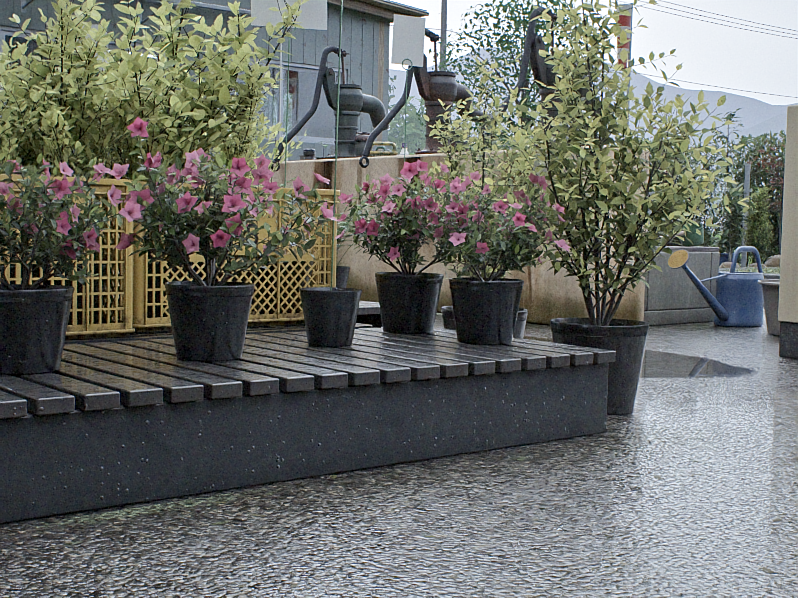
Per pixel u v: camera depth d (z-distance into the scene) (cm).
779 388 282.9
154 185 182.7
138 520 146.9
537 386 203.8
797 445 208.2
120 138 219.7
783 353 353.2
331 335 210.3
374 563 130.7
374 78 1217.3
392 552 135.2
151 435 156.0
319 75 558.2
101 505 152.0
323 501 158.9
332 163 555.8
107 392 150.4
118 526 144.0
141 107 217.6
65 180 163.6
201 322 183.8
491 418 197.0
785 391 277.9
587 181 247.8
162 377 165.6
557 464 187.1
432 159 497.6
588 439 209.4
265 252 184.5
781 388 283.0
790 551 139.2
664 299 460.2
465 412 193.0
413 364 187.1
